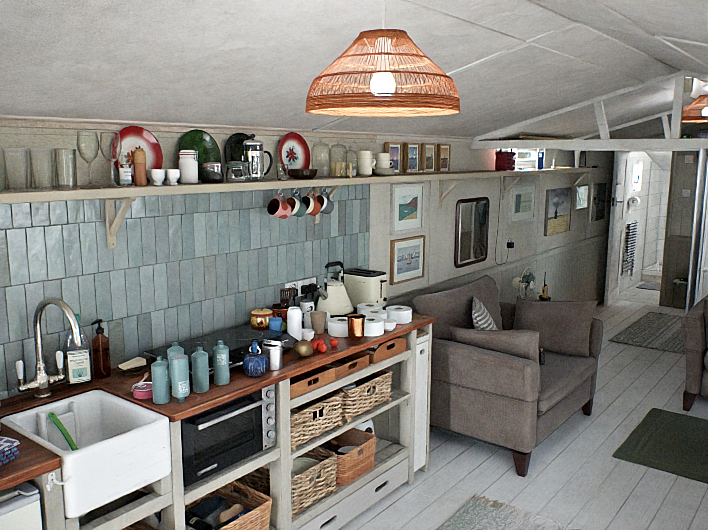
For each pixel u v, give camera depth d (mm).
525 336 3542
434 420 3922
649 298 8115
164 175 2528
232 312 3134
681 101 3920
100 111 2357
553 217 6249
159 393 2267
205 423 2280
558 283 6604
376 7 1923
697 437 4091
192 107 2552
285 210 3086
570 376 3933
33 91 2023
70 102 2195
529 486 3497
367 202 3896
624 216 7814
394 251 4141
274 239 3306
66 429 2291
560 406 3904
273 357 2627
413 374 3419
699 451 3900
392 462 3352
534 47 2712
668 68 3744
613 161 7638
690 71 3858
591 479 3573
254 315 3140
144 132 2627
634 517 3197
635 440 4048
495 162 5048
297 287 3479
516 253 5716
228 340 2831
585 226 7096
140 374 2583
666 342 6173
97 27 1679
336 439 3408
